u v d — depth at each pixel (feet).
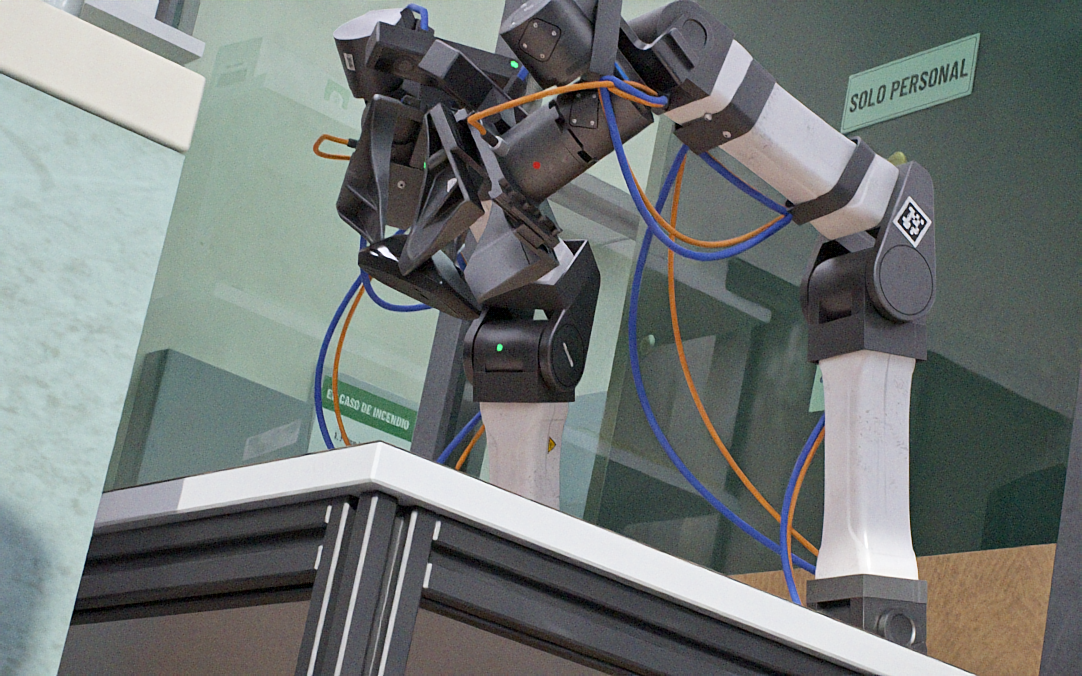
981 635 7.318
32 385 3.937
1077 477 7.234
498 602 4.242
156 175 4.114
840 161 6.649
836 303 6.694
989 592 7.349
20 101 3.985
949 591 7.473
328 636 4.129
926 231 6.686
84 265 4.017
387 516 4.132
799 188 6.639
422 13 6.872
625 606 4.402
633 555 4.383
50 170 4.002
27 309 3.948
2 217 3.942
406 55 6.706
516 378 7.549
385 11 7.062
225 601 4.548
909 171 6.686
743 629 4.560
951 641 7.401
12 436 3.907
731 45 6.469
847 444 6.585
